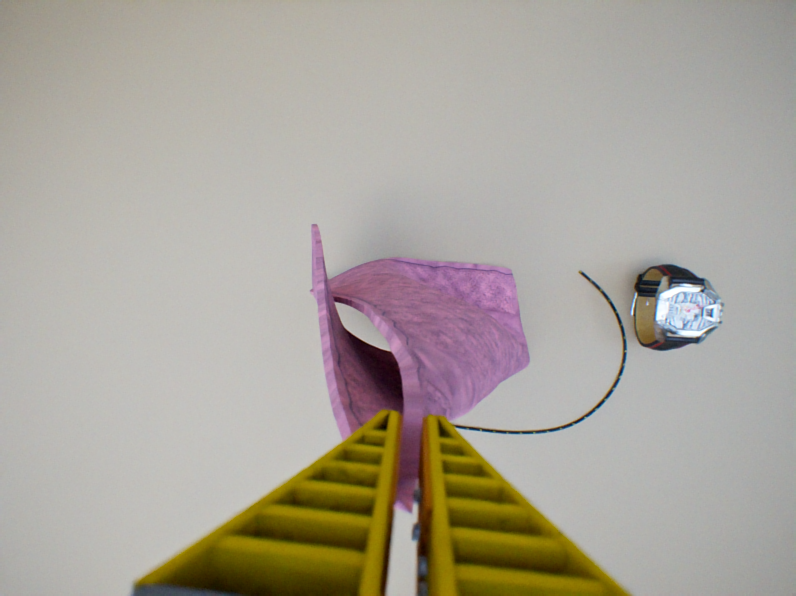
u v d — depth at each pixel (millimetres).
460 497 80
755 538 480
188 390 519
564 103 476
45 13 513
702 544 485
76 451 533
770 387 473
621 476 488
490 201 486
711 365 476
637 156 473
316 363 507
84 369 528
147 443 526
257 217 505
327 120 495
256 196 504
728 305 472
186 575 54
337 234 499
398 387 300
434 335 196
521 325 485
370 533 62
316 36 492
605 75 472
